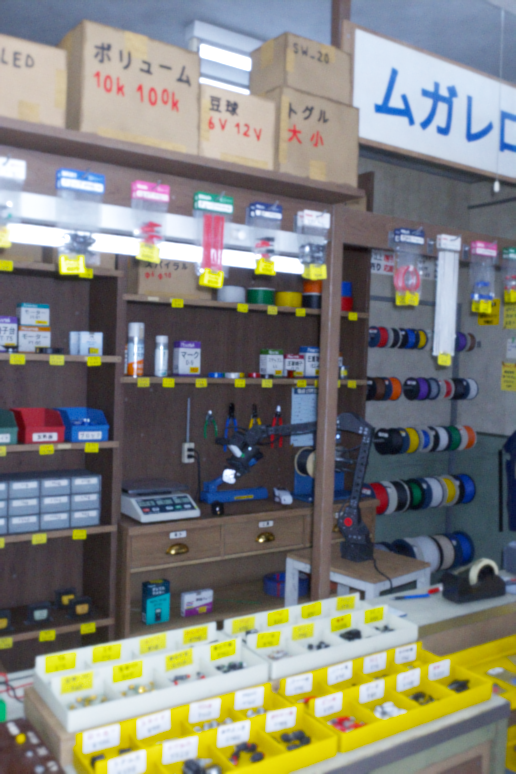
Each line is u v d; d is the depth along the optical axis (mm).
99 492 2756
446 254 1995
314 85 1696
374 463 3916
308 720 1303
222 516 2981
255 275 3423
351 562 2837
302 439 3624
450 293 2011
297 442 3608
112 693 1287
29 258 2558
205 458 3321
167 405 3200
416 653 1615
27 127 1307
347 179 1750
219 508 3000
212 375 3117
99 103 1398
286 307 3244
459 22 2212
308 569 2852
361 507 3391
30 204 1422
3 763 1106
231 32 2337
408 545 3815
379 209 3847
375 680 1417
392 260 3916
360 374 3544
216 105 1538
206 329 3291
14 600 2864
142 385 2871
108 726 1208
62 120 1356
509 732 2027
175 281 2953
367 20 2225
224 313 3339
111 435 2774
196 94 1516
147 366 3137
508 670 1884
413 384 3818
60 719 1221
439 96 2039
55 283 2895
